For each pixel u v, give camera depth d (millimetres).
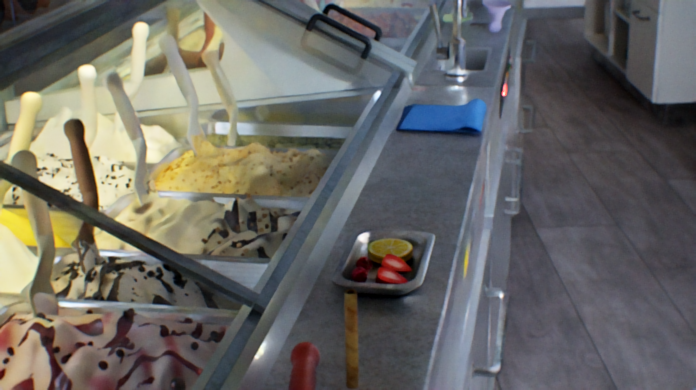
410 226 1488
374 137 1785
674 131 4928
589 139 4848
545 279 3493
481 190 2052
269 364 1130
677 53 4888
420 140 1848
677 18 4831
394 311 1248
